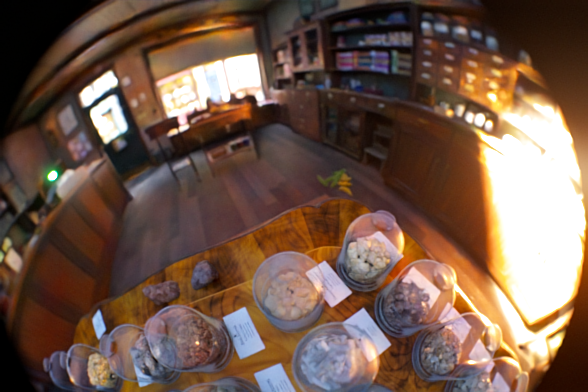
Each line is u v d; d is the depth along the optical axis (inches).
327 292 10.31
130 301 10.66
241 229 56.89
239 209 63.92
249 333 9.05
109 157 93.80
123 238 62.85
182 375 7.08
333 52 57.45
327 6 39.15
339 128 76.94
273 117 135.77
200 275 10.98
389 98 50.75
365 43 41.08
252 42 93.97
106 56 37.92
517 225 17.83
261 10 67.61
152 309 10.25
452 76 22.67
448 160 33.72
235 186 75.21
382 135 62.77
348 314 9.19
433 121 32.09
